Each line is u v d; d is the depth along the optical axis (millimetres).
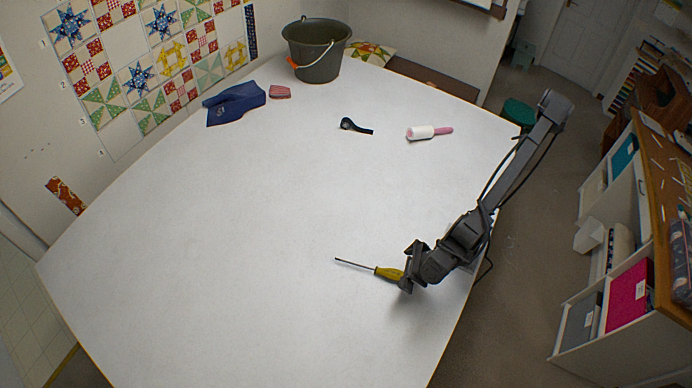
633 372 1066
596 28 2765
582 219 1973
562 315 1575
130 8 888
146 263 881
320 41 1511
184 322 786
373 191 1098
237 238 961
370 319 833
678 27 1984
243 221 999
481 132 1329
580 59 3175
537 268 1823
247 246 947
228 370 721
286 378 724
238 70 1597
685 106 1351
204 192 1059
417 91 1481
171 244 929
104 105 1001
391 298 872
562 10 2903
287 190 1082
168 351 730
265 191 1075
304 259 933
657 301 769
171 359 717
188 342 753
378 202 1071
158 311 795
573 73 3350
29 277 1512
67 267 830
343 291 879
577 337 1321
